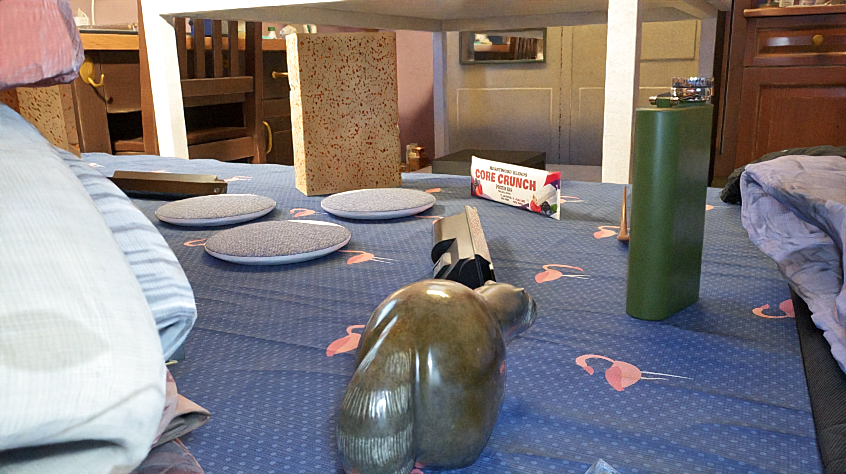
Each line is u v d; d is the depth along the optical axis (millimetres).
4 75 131
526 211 671
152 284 128
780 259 389
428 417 233
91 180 148
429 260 516
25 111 624
